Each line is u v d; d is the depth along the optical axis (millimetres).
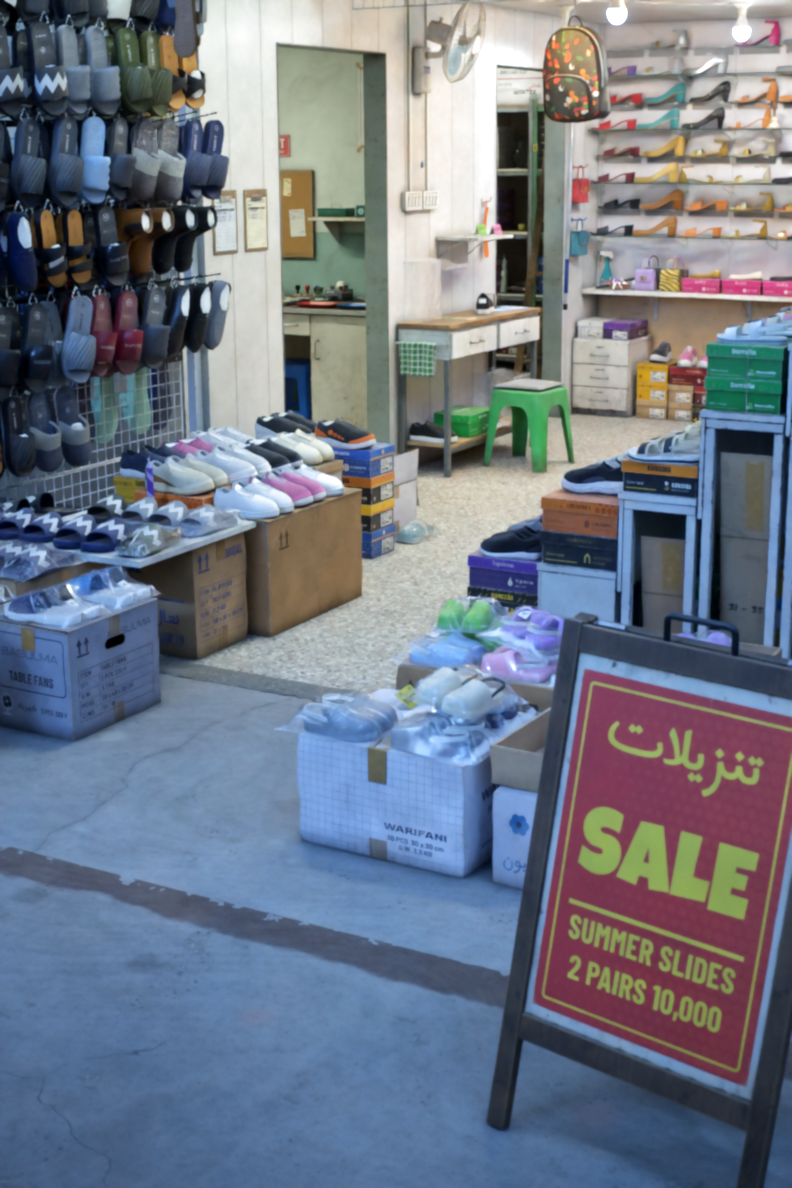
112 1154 2669
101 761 4426
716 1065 2477
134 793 4202
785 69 9289
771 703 2436
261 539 5472
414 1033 3040
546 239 9887
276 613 5562
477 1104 2808
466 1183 2588
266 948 3373
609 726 2617
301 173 9307
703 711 2508
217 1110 2794
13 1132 2729
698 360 10183
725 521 4242
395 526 6987
